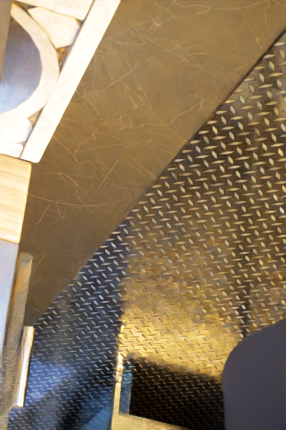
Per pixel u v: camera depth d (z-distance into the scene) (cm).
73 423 341.9
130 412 330.1
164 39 46.6
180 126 51.8
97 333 284.2
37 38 40.3
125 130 52.4
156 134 52.5
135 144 53.3
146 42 46.8
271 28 45.4
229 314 268.8
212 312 268.6
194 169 215.8
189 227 234.9
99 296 266.1
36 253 63.5
